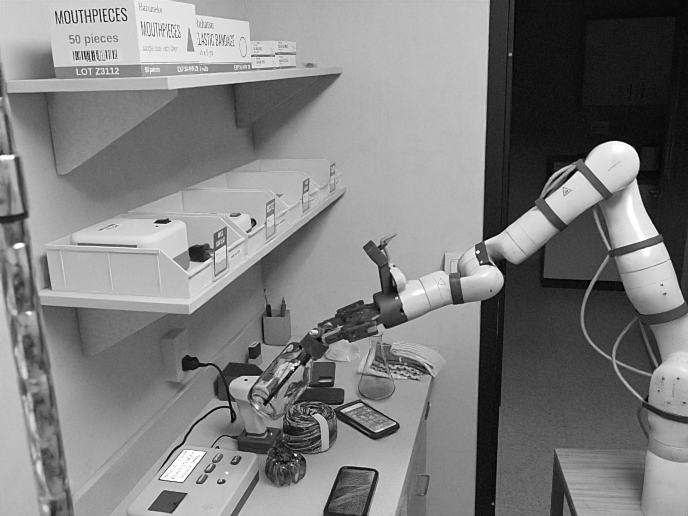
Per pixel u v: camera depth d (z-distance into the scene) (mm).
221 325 2001
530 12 5428
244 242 1391
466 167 2053
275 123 2156
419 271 2178
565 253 5327
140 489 1511
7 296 491
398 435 1698
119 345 1476
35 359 506
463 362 2228
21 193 477
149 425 1580
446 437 2317
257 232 1438
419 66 2005
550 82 5536
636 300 1272
